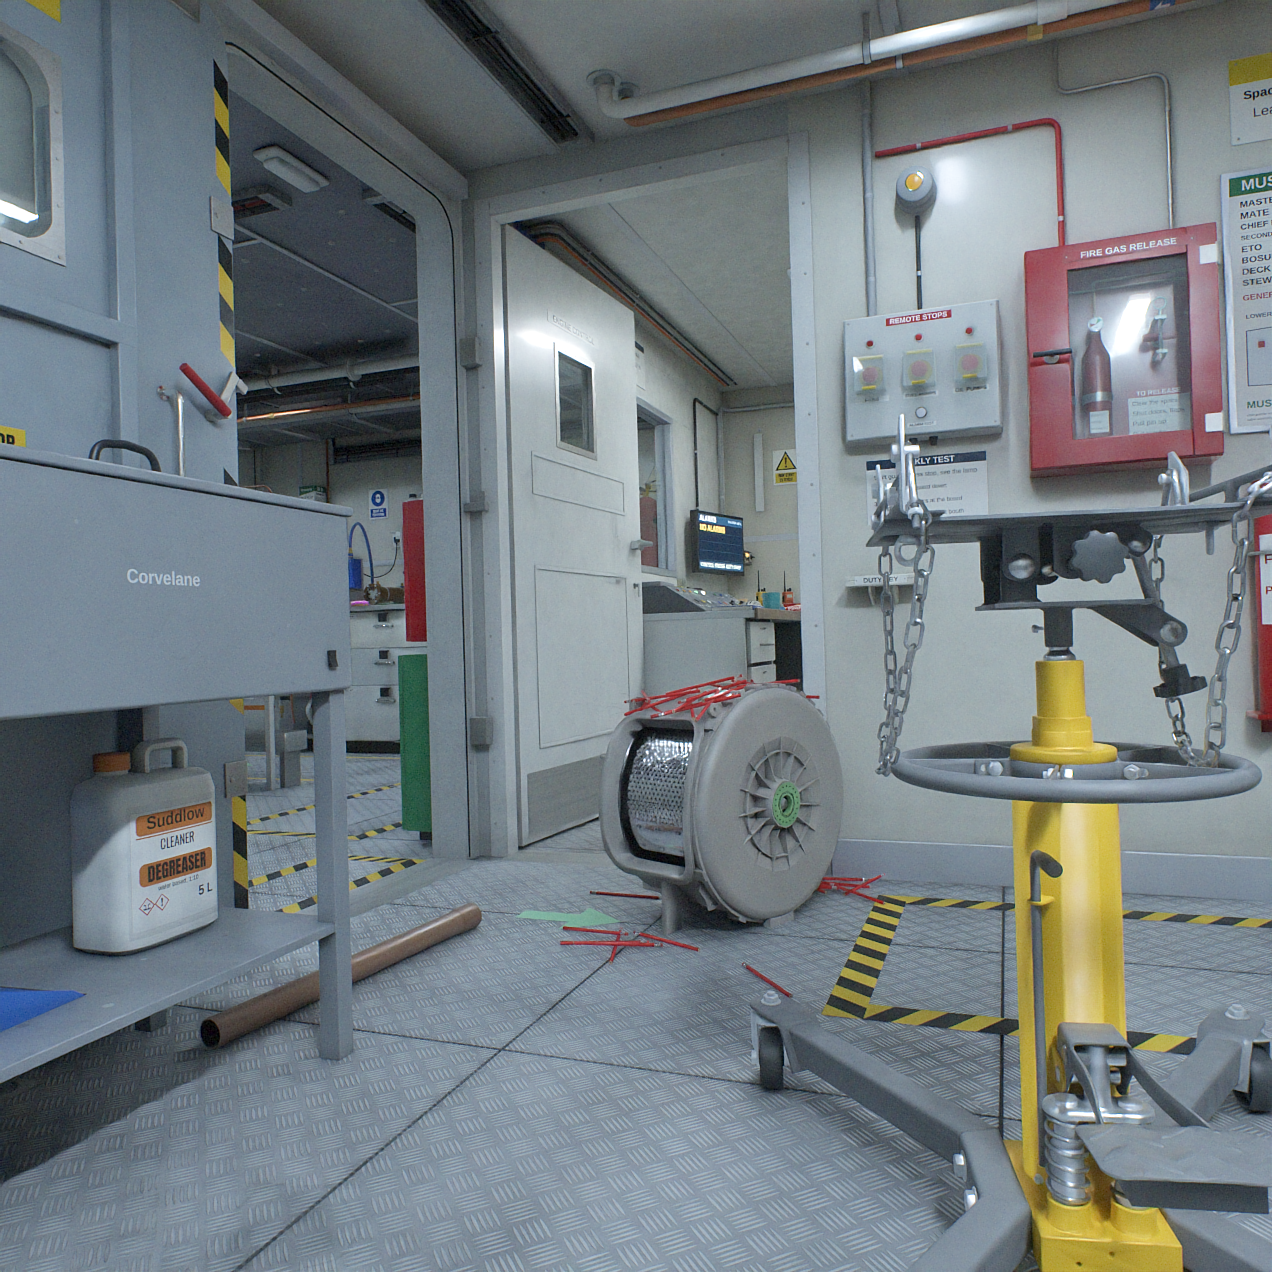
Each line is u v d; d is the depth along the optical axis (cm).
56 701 107.7
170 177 188.4
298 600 145.0
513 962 197.3
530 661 312.2
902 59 231.5
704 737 207.8
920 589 252.9
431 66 244.8
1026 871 97.2
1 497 102.5
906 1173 116.2
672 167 276.0
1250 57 226.4
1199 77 230.4
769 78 236.0
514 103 262.0
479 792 298.9
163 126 187.1
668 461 484.8
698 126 273.9
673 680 389.6
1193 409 218.2
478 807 299.0
